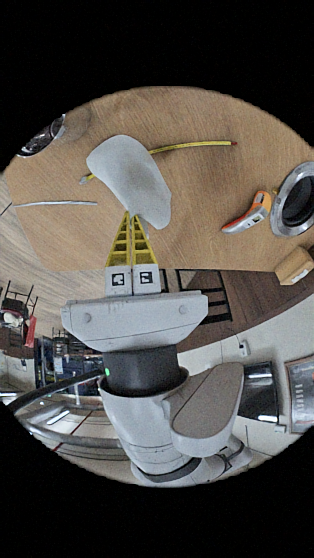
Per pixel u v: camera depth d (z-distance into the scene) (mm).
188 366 2211
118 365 76
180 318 99
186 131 137
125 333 88
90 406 2773
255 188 244
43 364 3238
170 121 118
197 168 206
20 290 1408
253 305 991
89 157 141
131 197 128
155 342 91
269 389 645
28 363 3499
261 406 656
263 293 893
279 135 102
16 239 774
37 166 112
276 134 103
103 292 1950
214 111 95
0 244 695
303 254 441
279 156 152
